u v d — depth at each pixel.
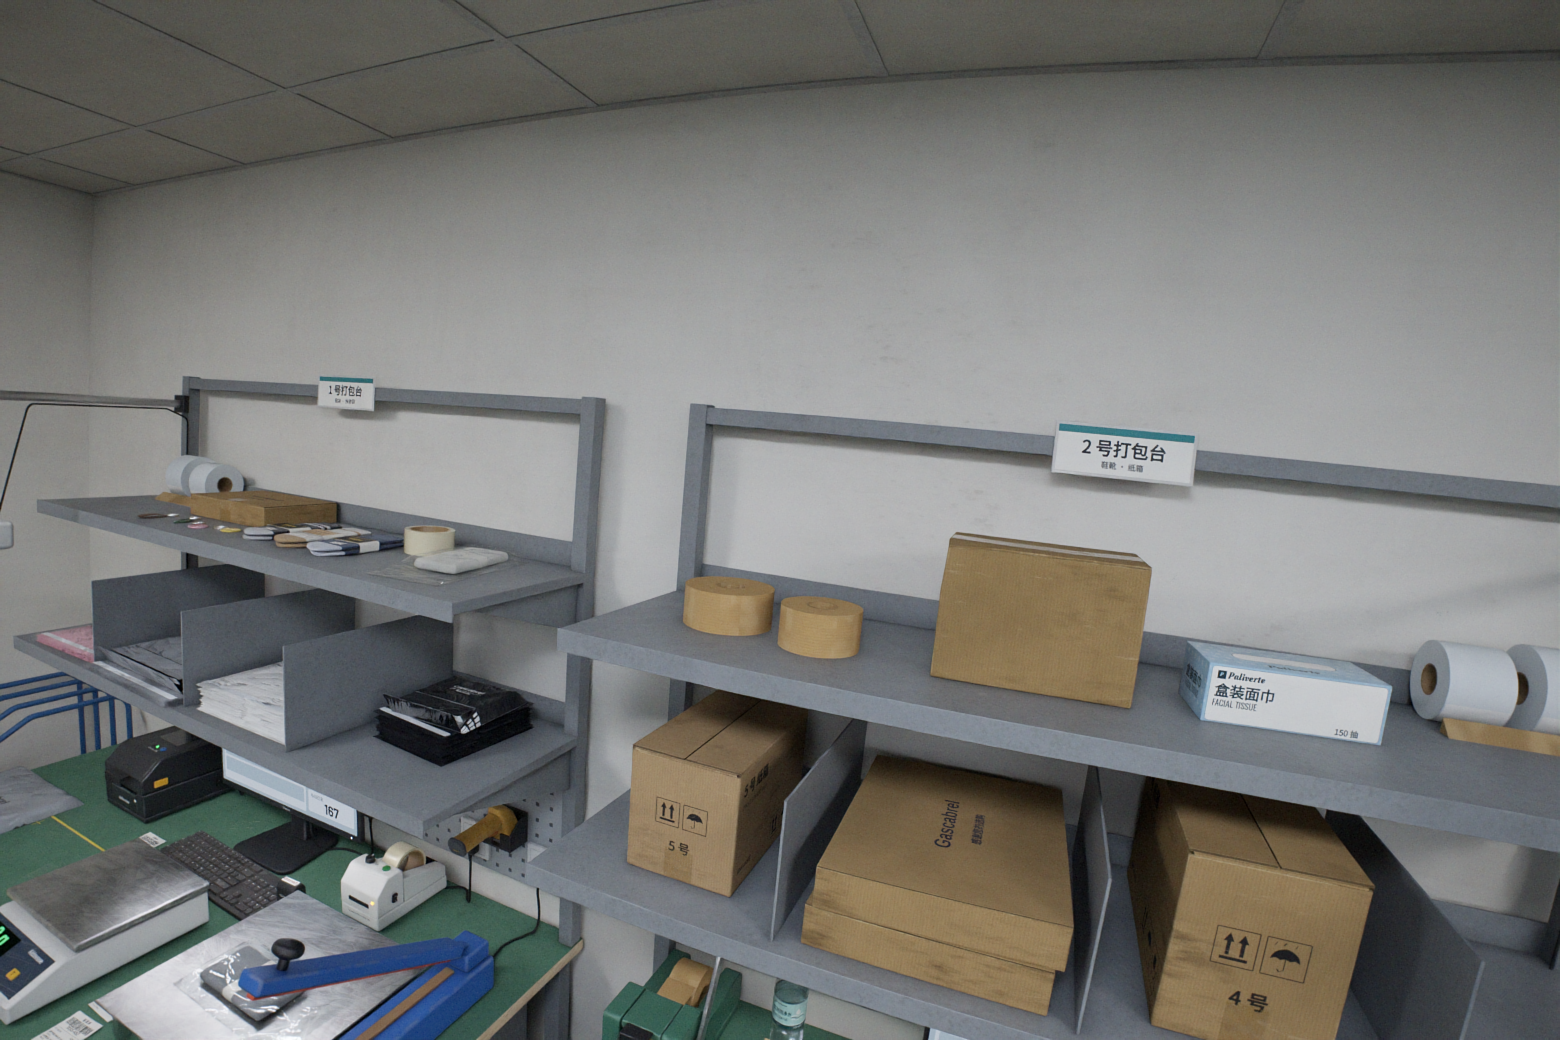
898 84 1.228
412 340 1.681
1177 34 0.979
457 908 1.624
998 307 1.194
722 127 1.356
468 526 1.604
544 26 1.133
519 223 1.545
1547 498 0.874
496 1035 1.437
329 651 1.331
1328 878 0.713
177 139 1.697
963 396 1.225
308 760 1.244
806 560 1.348
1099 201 1.122
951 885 0.862
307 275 1.816
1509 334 0.923
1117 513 1.144
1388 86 0.956
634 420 1.464
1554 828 0.622
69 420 2.244
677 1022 1.178
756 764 1.031
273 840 1.762
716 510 1.409
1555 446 0.910
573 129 1.481
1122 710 0.884
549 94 1.392
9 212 2.017
